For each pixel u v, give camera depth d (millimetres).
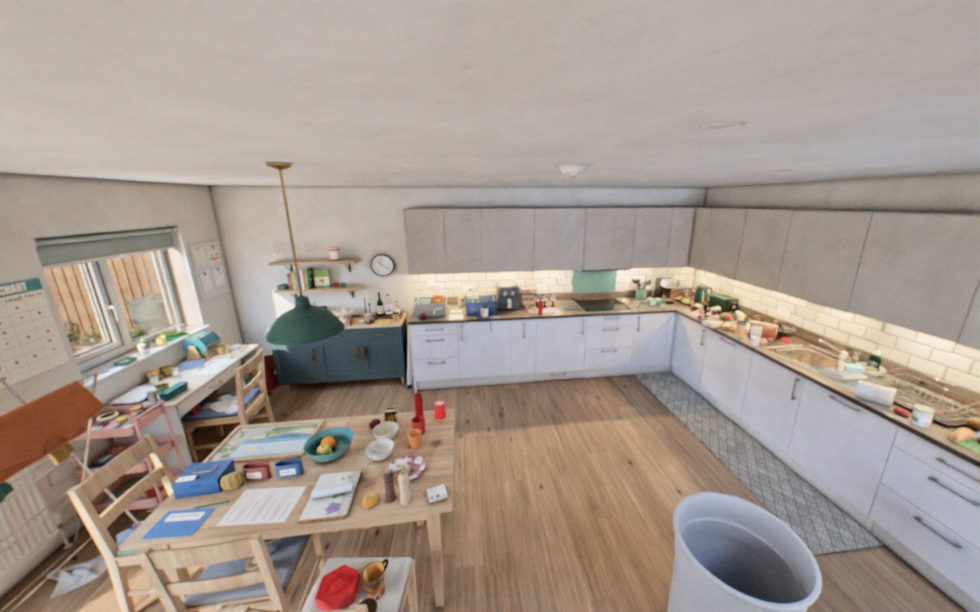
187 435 2874
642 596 1984
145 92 562
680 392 4086
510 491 2703
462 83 521
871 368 2648
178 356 3292
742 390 3324
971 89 553
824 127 839
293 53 414
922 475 2024
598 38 378
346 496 1739
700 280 4746
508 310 4242
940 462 1944
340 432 2149
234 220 3898
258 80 507
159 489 2552
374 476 1891
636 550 2245
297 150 1203
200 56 423
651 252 4269
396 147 1140
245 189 3834
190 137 956
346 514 1642
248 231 3947
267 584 1506
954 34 370
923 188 2434
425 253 3898
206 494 1773
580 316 4104
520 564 2160
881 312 2373
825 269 2729
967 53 418
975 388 2218
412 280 4345
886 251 2332
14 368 2090
